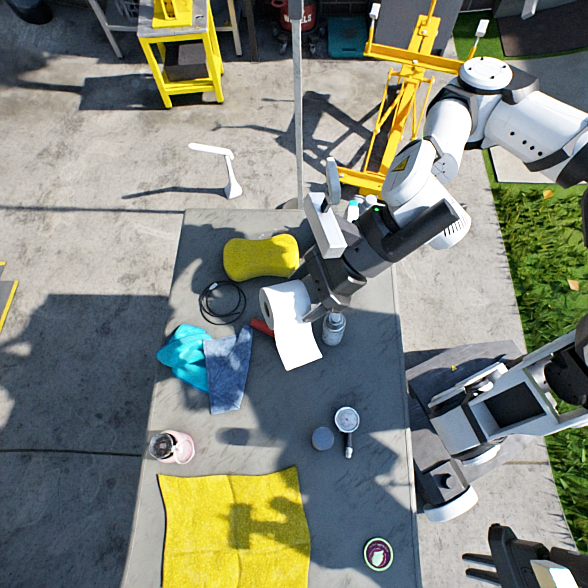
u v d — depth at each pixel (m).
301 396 0.878
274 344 0.930
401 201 0.474
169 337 0.942
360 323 0.948
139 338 1.722
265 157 2.145
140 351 1.697
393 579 0.731
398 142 2.174
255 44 2.372
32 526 1.426
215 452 0.833
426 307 1.760
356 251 0.526
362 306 0.967
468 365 1.477
